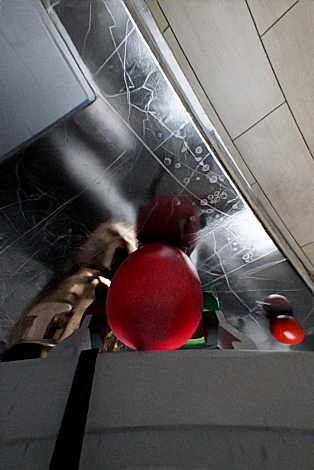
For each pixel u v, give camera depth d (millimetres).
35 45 162
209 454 100
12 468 99
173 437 104
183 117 183
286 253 250
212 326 174
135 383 122
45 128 187
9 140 195
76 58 174
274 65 877
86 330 170
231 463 98
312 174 1048
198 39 862
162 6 835
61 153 209
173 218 230
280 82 898
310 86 898
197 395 116
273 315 283
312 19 819
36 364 136
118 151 202
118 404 114
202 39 861
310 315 275
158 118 185
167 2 829
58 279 247
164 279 175
